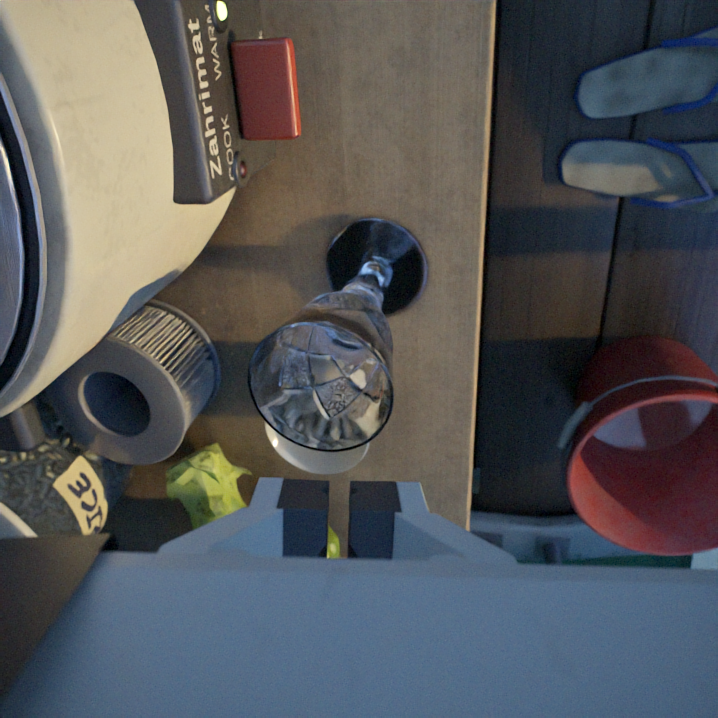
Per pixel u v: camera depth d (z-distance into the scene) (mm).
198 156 269
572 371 1025
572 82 820
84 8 213
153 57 251
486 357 1044
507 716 54
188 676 57
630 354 914
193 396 445
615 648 63
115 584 71
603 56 799
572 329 989
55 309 231
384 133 372
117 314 287
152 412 432
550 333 1000
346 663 60
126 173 236
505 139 871
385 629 65
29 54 188
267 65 285
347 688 57
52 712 53
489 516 1174
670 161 827
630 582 75
